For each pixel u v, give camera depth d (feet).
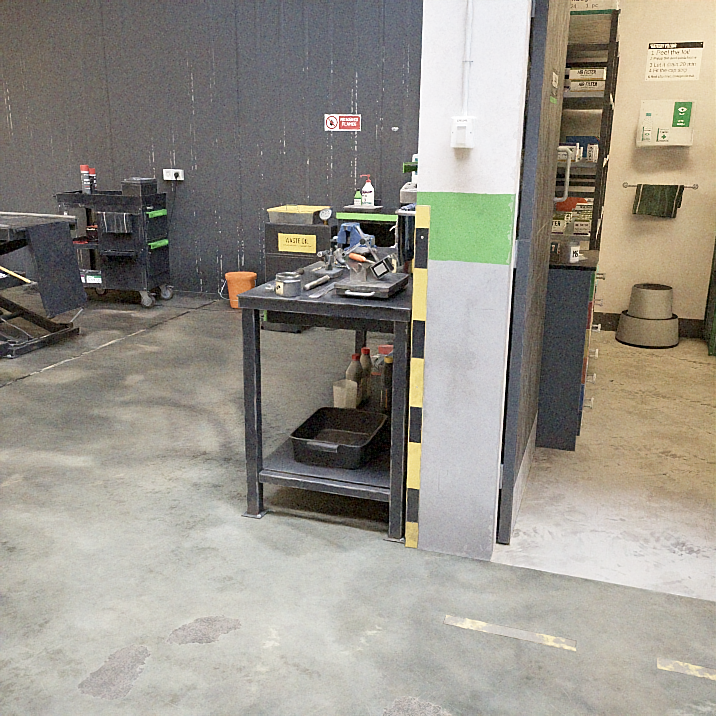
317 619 7.793
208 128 21.484
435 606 8.032
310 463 9.997
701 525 9.812
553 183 10.469
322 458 9.901
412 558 8.929
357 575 8.571
